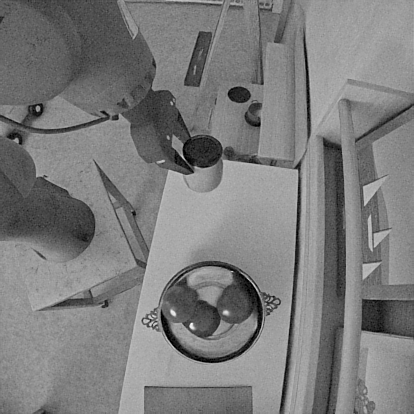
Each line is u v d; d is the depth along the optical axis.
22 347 1.249
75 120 1.769
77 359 1.242
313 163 0.345
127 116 0.288
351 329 0.194
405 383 0.186
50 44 0.139
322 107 0.646
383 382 0.205
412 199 0.230
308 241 0.323
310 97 0.764
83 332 1.292
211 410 0.537
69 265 0.803
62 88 0.178
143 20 2.188
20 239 0.603
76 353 1.253
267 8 2.203
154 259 0.665
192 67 1.416
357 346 0.188
